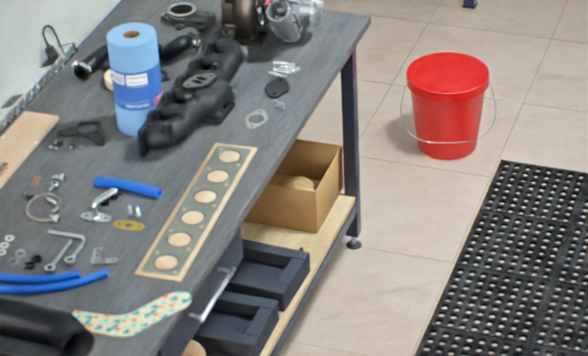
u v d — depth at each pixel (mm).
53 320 3267
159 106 3961
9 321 3294
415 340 4501
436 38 5986
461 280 4704
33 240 3637
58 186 3810
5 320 3297
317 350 4484
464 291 4662
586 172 5157
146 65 3895
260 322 4175
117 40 3878
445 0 6244
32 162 3917
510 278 4706
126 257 3566
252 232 4639
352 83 4544
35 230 3670
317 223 4602
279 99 4118
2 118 4063
